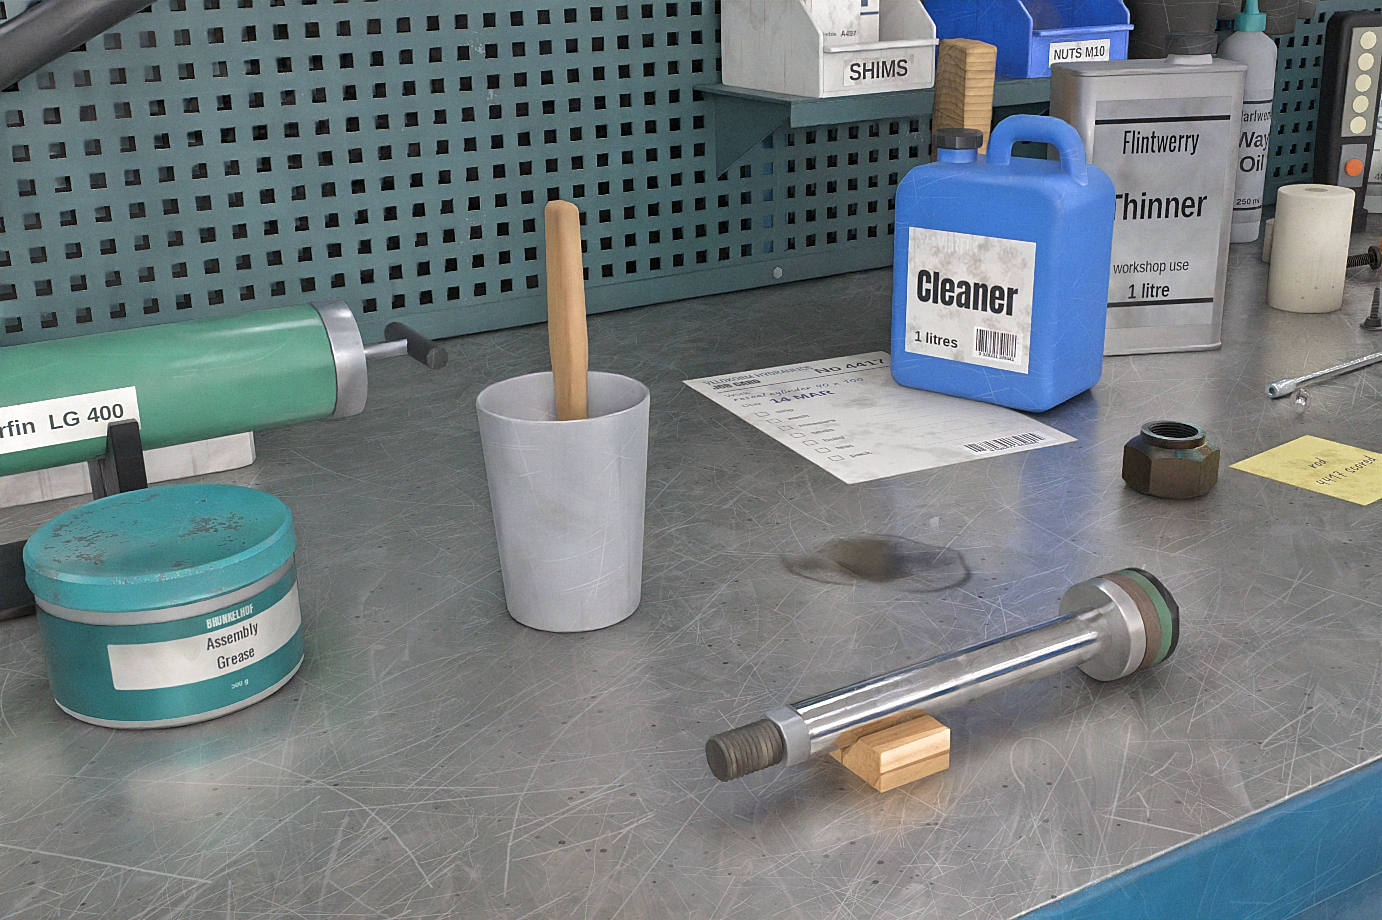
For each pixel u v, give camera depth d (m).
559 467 0.604
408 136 1.030
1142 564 0.689
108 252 0.972
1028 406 0.892
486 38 1.039
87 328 0.958
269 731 0.563
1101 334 0.922
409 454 0.852
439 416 0.917
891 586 0.672
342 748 0.550
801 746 0.507
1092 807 0.504
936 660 0.542
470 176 1.084
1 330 0.932
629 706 0.575
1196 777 0.520
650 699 0.580
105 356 0.670
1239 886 0.502
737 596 0.666
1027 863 0.475
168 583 0.546
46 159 0.918
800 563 0.697
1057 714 0.562
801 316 1.125
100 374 0.666
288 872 0.479
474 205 1.092
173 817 0.510
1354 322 1.076
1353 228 1.361
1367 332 1.050
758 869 0.475
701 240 1.172
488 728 0.562
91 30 0.639
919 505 0.763
